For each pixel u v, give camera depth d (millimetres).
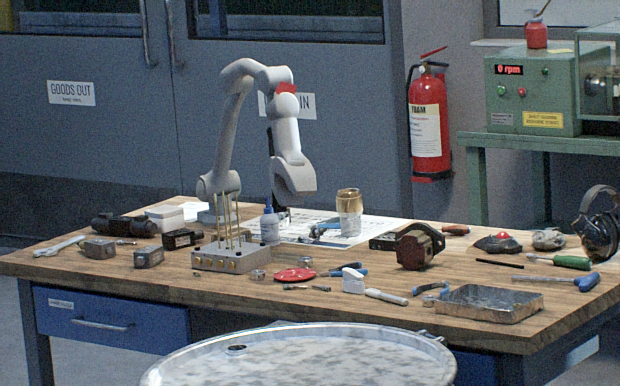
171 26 7120
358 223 4263
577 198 6050
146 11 7288
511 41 6113
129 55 7401
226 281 3950
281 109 4067
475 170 5618
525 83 5493
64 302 4234
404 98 6409
